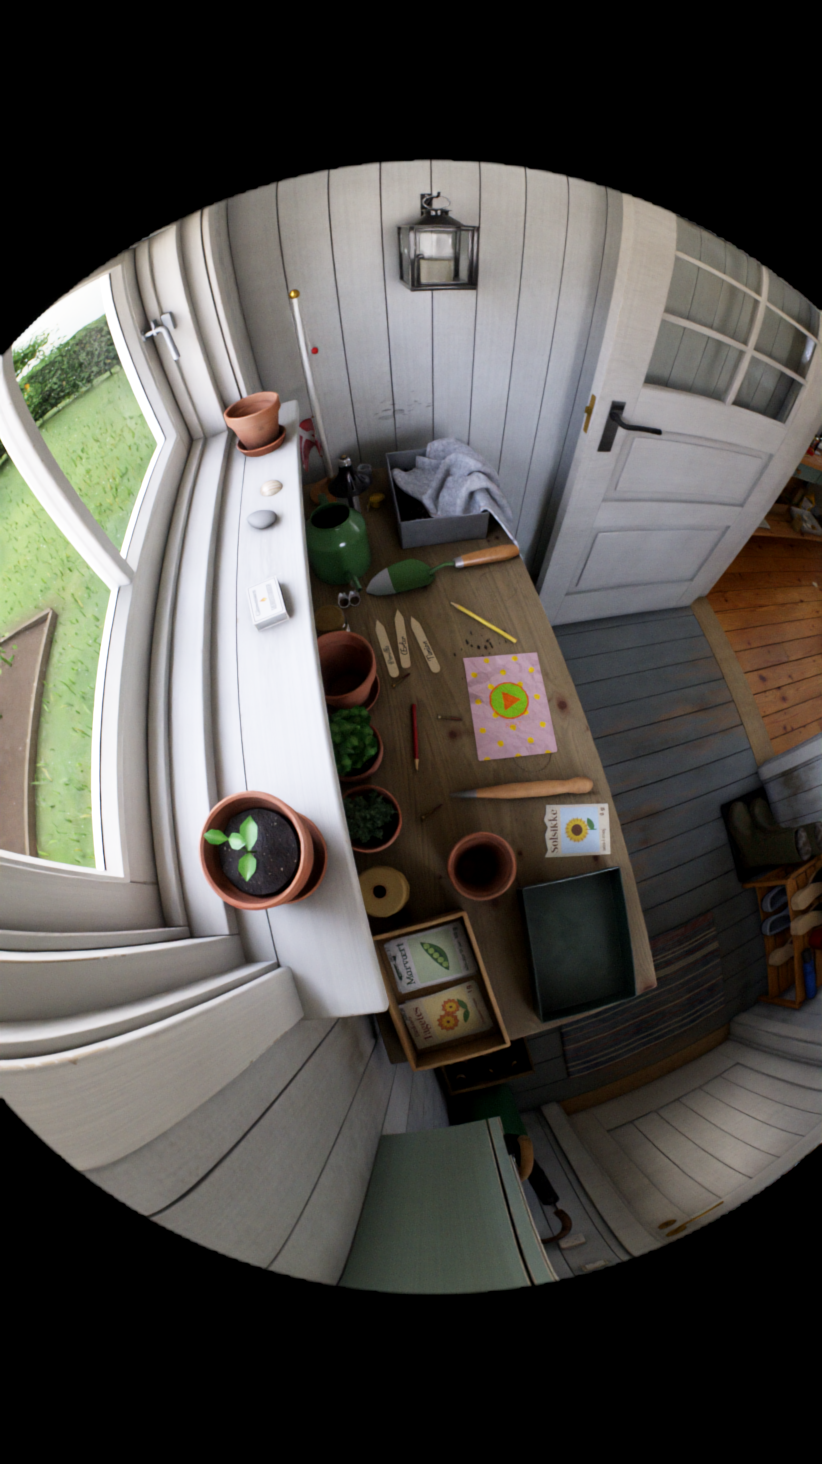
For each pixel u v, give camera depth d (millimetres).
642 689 1691
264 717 404
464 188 228
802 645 1790
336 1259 88
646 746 1610
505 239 407
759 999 1205
